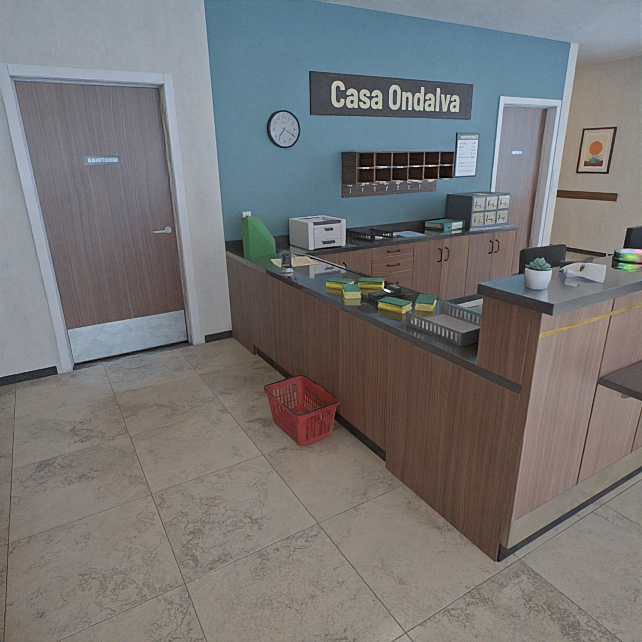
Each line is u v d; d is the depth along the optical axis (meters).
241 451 2.624
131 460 2.563
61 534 2.065
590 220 7.284
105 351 3.857
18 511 2.205
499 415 1.725
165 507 2.214
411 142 4.704
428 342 1.994
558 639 1.586
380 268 4.328
